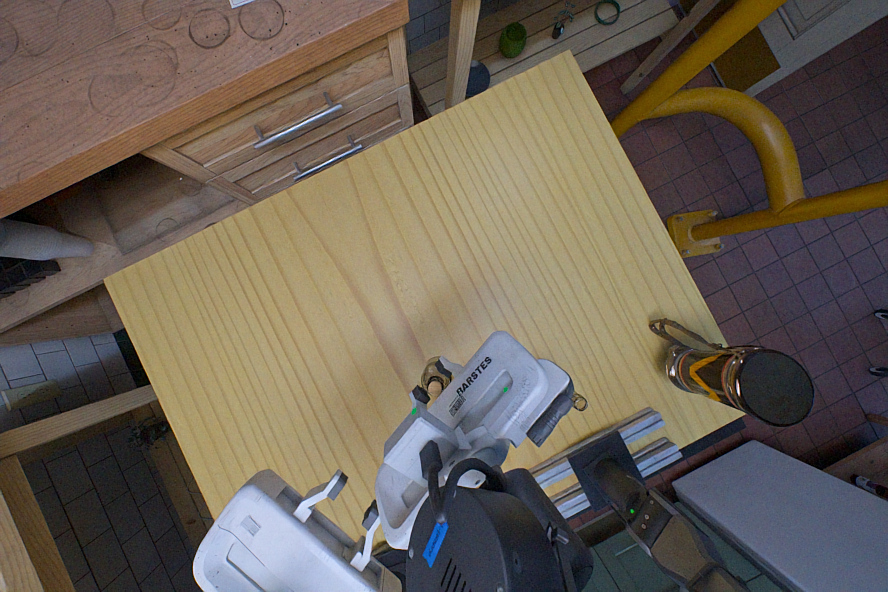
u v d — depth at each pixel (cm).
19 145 38.8
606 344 56.8
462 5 48.9
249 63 39.3
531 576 10.1
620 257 57.5
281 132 49.9
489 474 15.0
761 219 98.5
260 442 55.9
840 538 83.1
